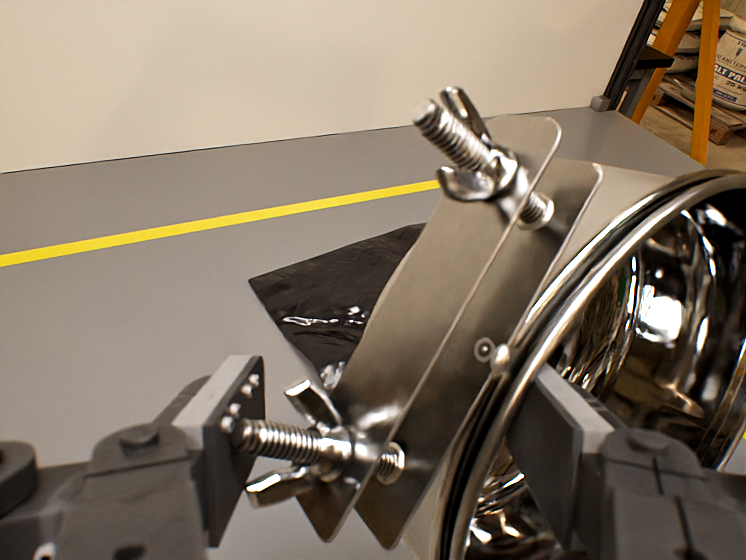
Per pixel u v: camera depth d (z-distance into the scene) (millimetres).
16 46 612
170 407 91
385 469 104
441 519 107
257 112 810
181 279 593
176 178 743
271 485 89
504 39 920
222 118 791
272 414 477
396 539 100
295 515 411
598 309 226
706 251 180
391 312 103
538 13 913
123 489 58
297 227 691
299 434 92
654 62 1601
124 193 702
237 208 707
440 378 108
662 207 104
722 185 111
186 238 647
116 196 695
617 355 231
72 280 571
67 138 710
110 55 664
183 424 77
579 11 950
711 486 69
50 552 61
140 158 771
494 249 89
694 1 1835
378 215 734
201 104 761
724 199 146
